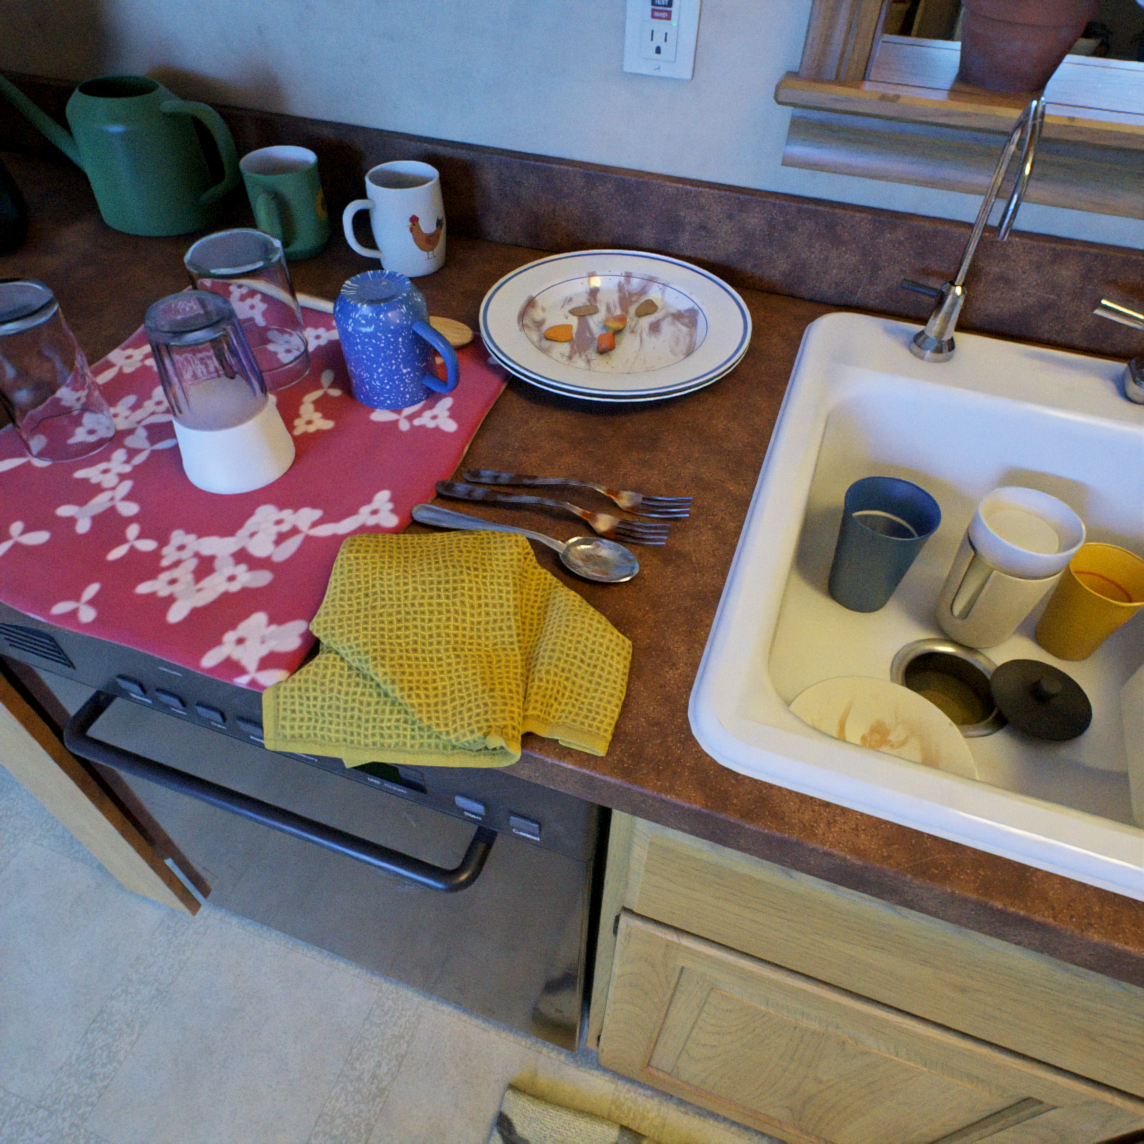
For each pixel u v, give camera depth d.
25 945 1.296
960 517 0.832
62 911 1.332
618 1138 1.124
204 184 0.953
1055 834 0.464
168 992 1.253
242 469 0.646
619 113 0.833
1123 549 0.758
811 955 0.607
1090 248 0.758
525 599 0.579
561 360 0.776
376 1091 1.169
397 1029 1.223
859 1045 0.708
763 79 0.768
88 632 0.560
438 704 0.504
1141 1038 0.523
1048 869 0.462
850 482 0.845
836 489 0.849
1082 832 0.465
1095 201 0.732
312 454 0.692
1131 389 0.738
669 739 0.516
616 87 0.817
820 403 0.738
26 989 1.253
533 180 0.893
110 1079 1.175
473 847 0.681
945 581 0.796
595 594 0.597
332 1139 1.130
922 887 0.460
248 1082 1.174
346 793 0.713
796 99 0.739
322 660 0.526
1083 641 0.767
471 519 0.633
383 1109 1.155
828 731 0.715
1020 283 0.797
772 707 0.520
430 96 0.887
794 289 0.878
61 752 0.893
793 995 0.675
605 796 0.514
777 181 0.827
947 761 0.670
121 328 0.827
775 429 0.728
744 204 0.834
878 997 0.619
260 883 1.039
